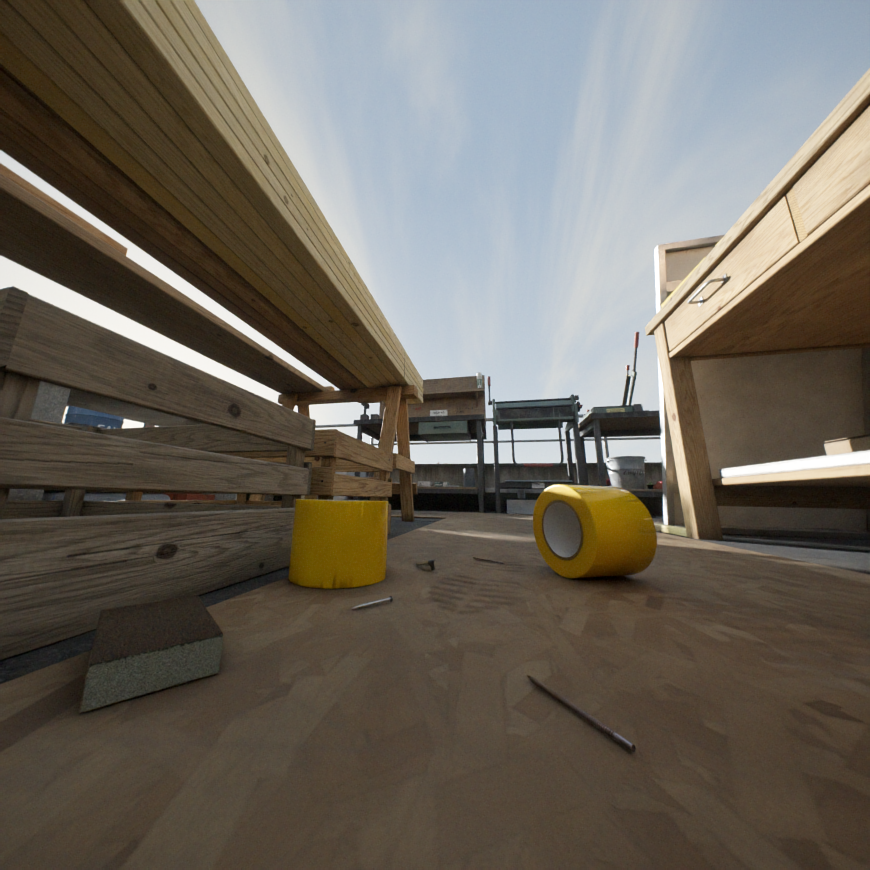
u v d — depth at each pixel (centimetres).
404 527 128.2
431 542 79.4
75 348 26.7
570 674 20.2
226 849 9.9
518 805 11.5
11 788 11.7
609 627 27.9
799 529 124.6
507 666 21.0
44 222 62.1
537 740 14.6
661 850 10.1
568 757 13.7
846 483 87.5
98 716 15.6
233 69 49.1
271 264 72.2
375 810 11.2
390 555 60.4
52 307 25.4
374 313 105.6
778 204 73.8
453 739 14.6
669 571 51.4
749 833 10.7
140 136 46.7
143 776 12.3
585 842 10.3
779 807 11.6
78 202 57.7
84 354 27.3
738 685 19.4
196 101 42.5
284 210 60.1
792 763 13.6
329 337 104.8
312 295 83.0
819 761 13.7
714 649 24.1
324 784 12.1
